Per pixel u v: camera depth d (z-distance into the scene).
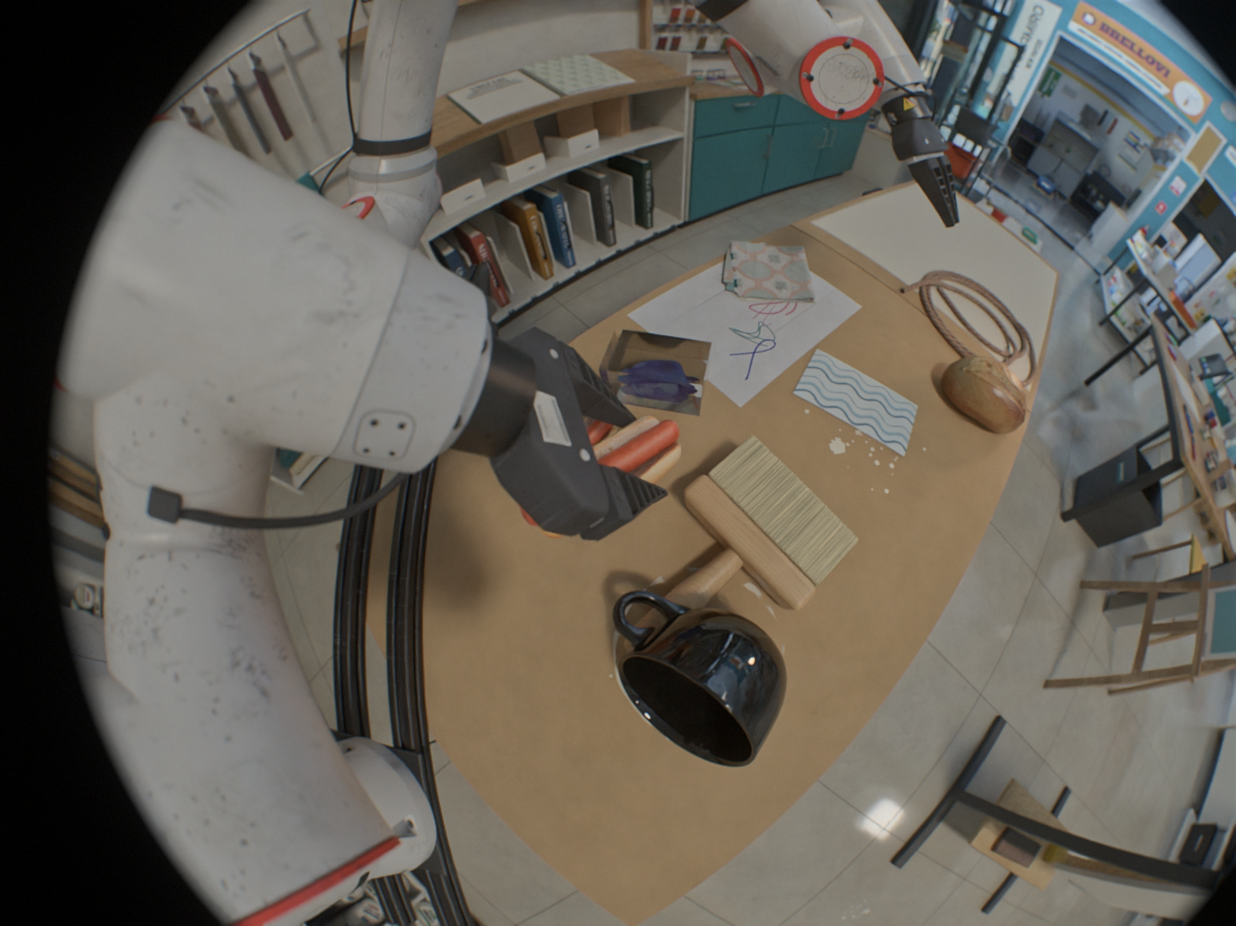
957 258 0.639
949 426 0.444
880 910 0.657
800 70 0.174
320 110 0.387
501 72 0.751
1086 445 1.510
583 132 1.126
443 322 0.090
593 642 0.319
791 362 0.459
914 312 0.531
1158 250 1.657
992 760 0.891
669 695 0.288
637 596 0.284
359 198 0.216
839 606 0.347
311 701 0.062
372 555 0.323
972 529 0.388
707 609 0.269
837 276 0.545
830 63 0.166
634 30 0.888
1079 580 1.185
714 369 0.445
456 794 0.766
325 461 1.154
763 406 0.429
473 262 1.243
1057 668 1.026
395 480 0.120
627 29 0.860
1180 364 0.905
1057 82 2.842
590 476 0.162
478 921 0.543
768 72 0.215
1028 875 0.506
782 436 0.415
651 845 0.242
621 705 0.298
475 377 0.111
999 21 0.989
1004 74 1.898
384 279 0.070
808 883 0.730
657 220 1.695
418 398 0.089
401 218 0.262
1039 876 0.492
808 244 0.577
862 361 0.472
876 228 0.637
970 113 1.394
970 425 0.449
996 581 1.171
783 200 2.070
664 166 1.474
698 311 0.483
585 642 0.318
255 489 0.067
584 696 0.298
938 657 1.056
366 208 0.202
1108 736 0.865
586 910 0.644
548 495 0.151
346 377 0.067
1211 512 0.551
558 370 0.183
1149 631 0.676
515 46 0.686
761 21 0.138
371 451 0.088
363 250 0.063
